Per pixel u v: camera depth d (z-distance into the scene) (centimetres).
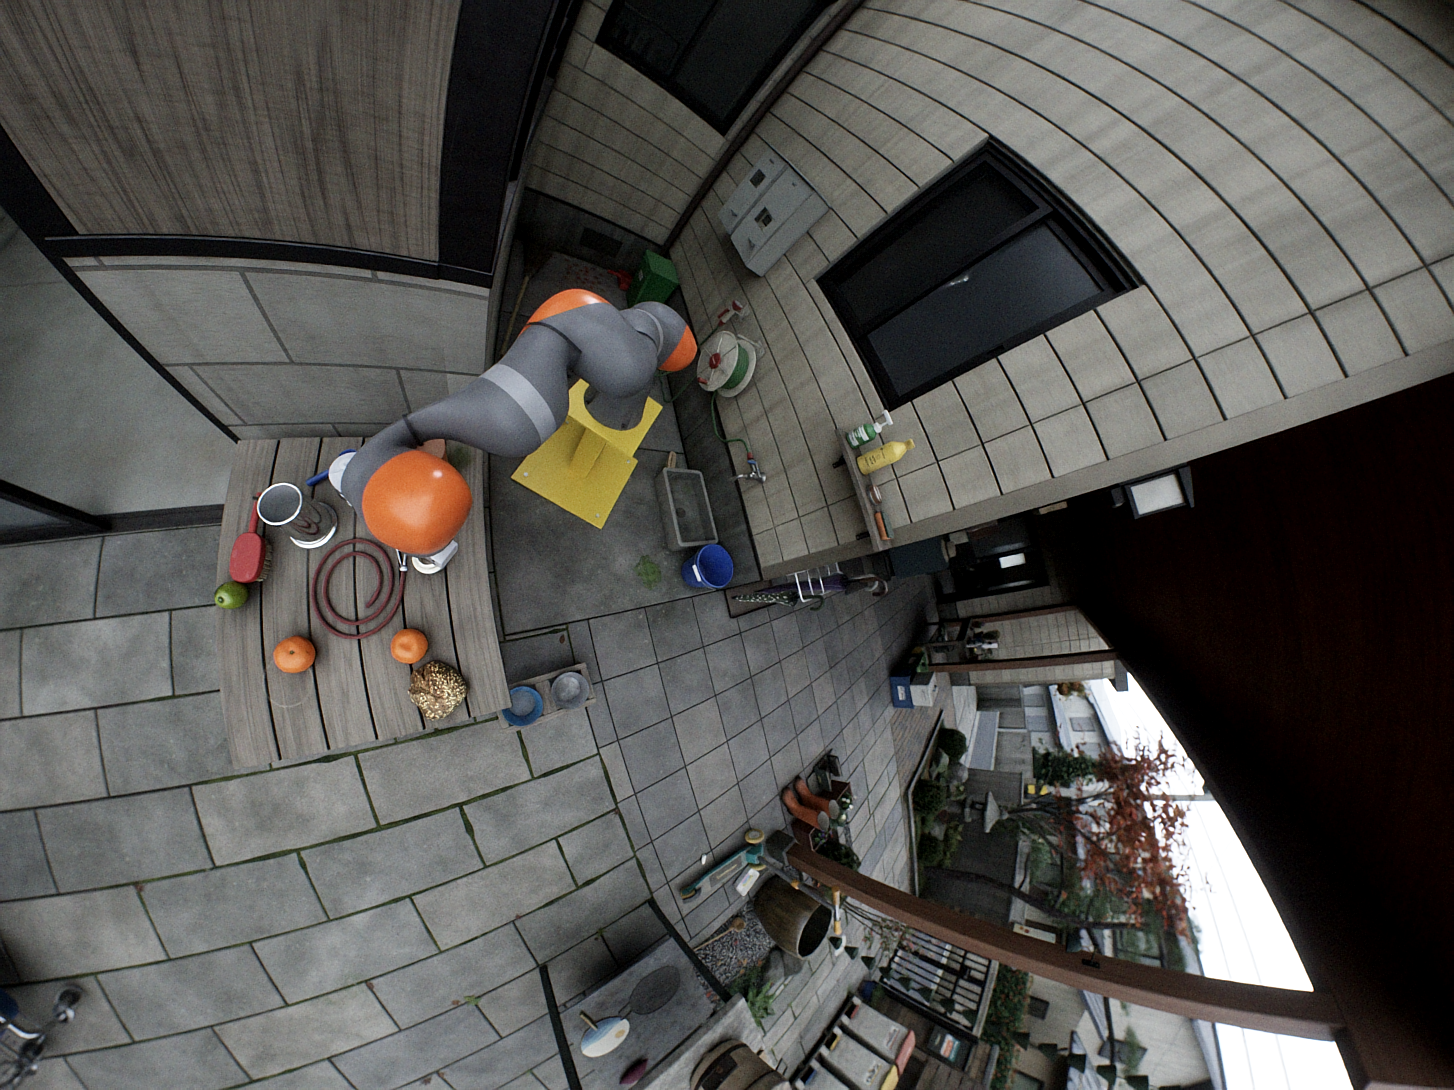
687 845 121.1
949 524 82.6
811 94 74.2
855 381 101.5
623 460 158.8
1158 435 36.5
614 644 132.1
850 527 111.0
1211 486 65.6
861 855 203.1
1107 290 38.5
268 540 29.7
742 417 148.7
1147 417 37.7
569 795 99.6
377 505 22.4
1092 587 303.6
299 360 26.6
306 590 33.5
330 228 15.1
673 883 109.4
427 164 15.2
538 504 125.4
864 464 93.9
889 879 224.0
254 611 26.3
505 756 90.6
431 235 22.9
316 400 34.9
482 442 33.3
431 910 53.1
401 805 62.6
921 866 273.3
